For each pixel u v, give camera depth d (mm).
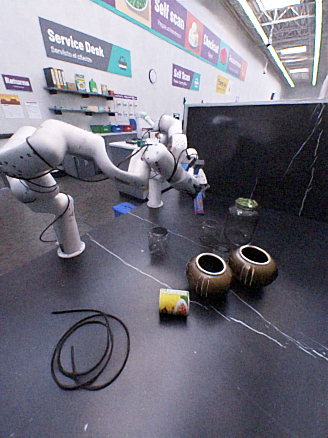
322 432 392
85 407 438
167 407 440
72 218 826
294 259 893
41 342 558
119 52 4444
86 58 3888
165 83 6056
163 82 5966
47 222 2432
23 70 3156
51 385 472
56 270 803
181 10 5698
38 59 3273
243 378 490
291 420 420
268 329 600
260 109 1193
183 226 1130
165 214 1265
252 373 499
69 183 3789
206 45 7343
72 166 3895
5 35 2865
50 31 3291
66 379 483
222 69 9080
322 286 757
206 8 6687
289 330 600
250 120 1246
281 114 1138
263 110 1185
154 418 424
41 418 419
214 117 1380
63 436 396
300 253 933
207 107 1386
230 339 571
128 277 770
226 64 9275
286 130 1150
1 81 2982
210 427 412
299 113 1087
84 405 441
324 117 1031
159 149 516
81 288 722
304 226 1162
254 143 1279
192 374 494
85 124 4256
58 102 3700
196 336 575
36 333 580
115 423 416
